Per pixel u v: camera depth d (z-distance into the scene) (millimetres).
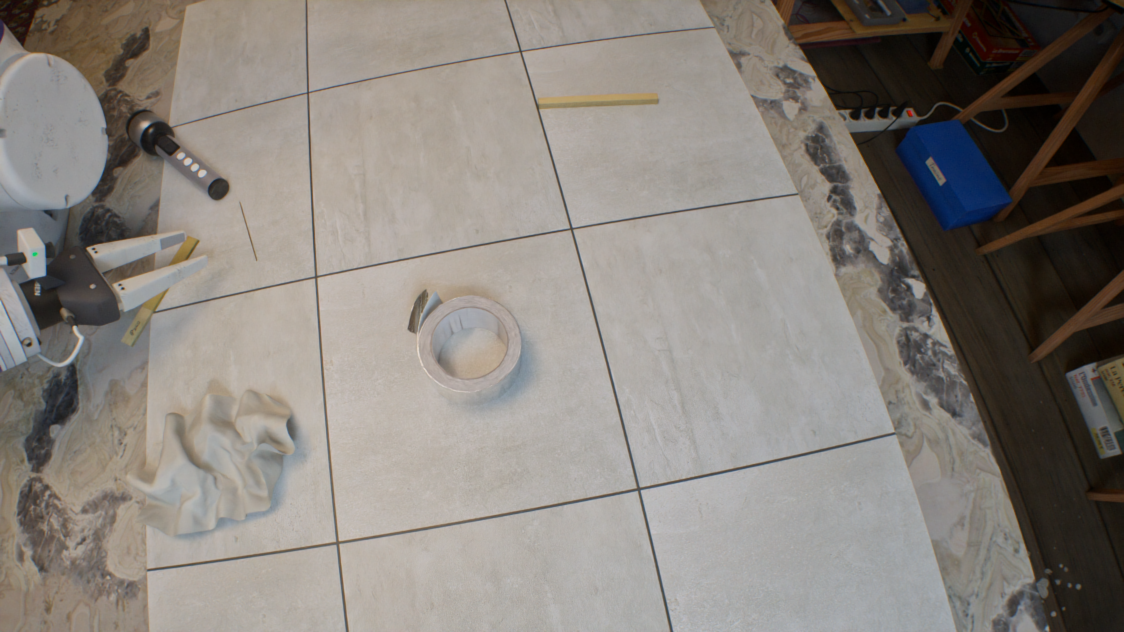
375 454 589
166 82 802
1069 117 1132
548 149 701
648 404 587
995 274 1416
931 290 1410
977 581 502
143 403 628
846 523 533
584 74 740
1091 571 1138
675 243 646
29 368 656
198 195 719
